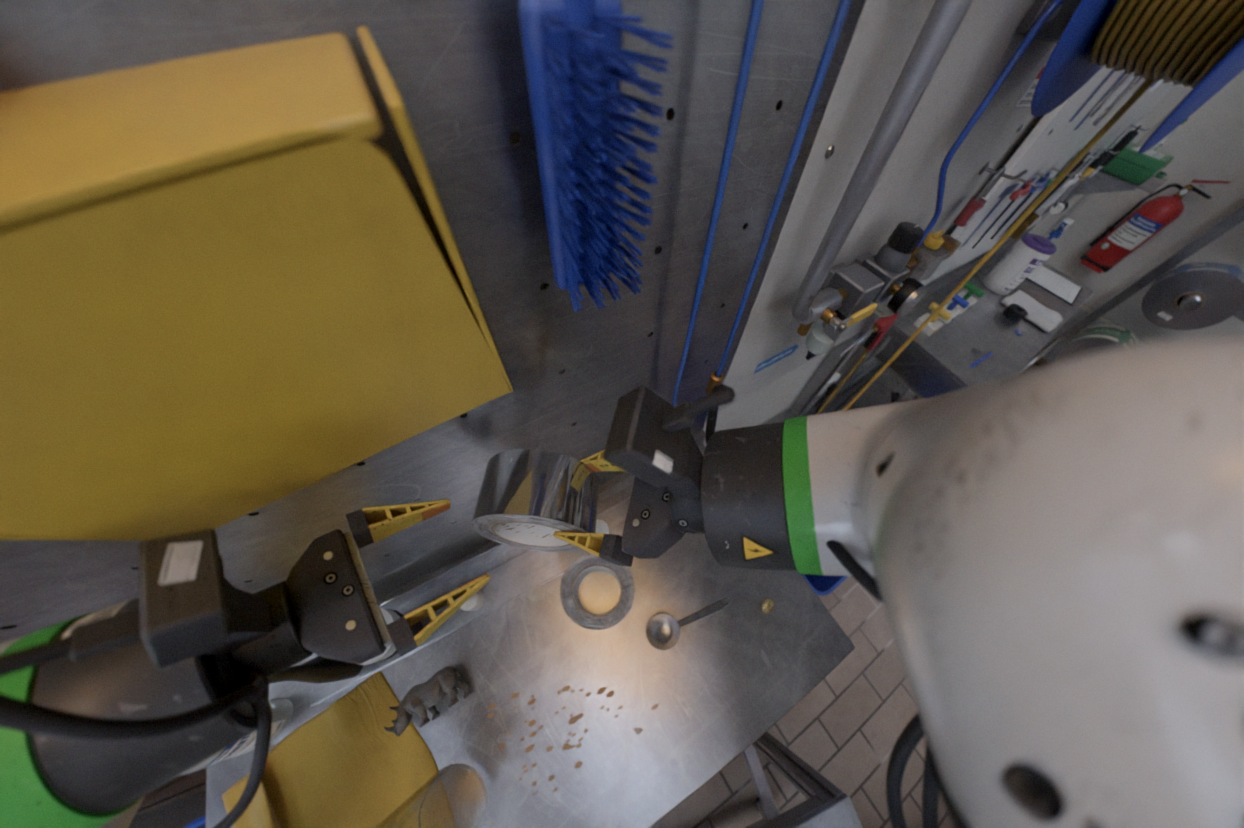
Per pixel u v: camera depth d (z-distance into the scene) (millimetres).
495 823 392
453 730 450
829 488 166
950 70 267
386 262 120
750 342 500
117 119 68
